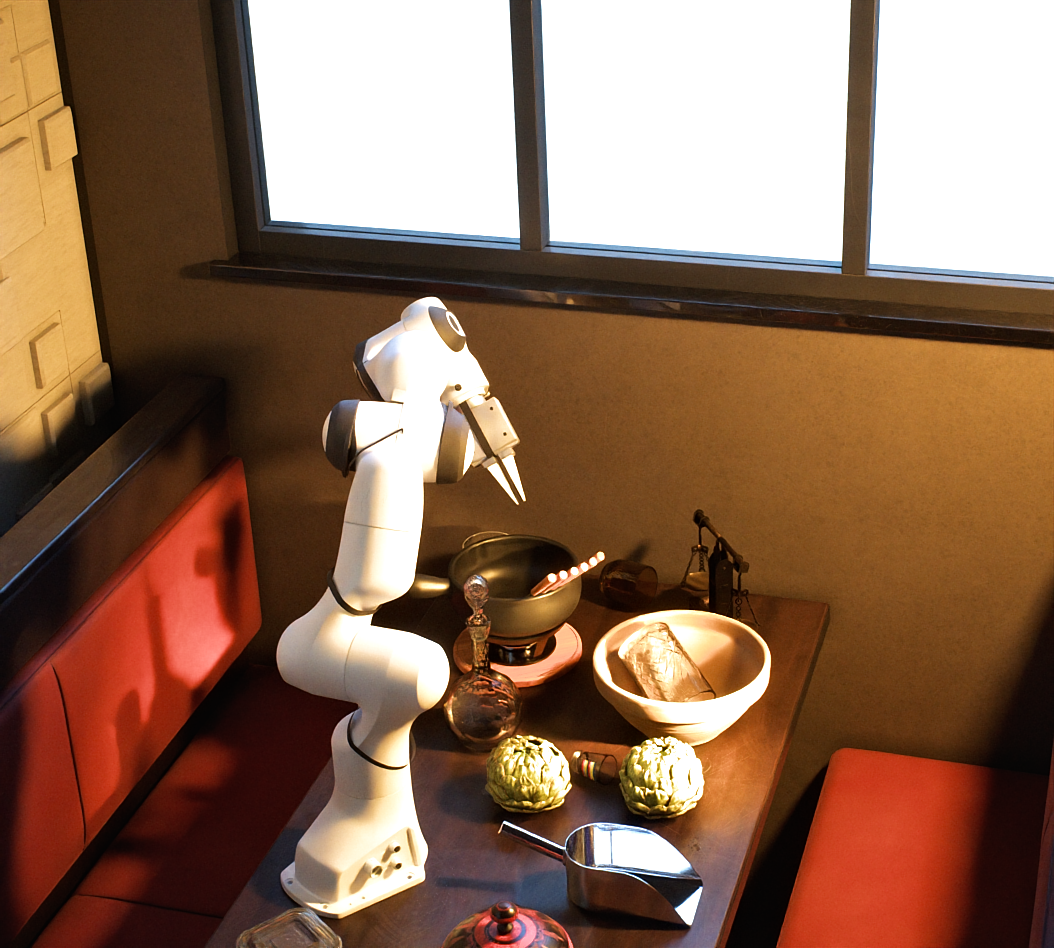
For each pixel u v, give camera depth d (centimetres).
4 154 332.9
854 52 311.8
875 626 351.8
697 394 341.7
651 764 294.6
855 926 316.8
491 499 363.9
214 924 323.4
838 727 363.7
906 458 335.4
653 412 345.8
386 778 280.7
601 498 356.8
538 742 303.4
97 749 327.8
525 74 329.8
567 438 353.3
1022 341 317.8
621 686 320.8
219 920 324.3
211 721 376.6
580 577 333.1
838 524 344.9
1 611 301.5
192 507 356.6
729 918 279.0
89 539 325.5
